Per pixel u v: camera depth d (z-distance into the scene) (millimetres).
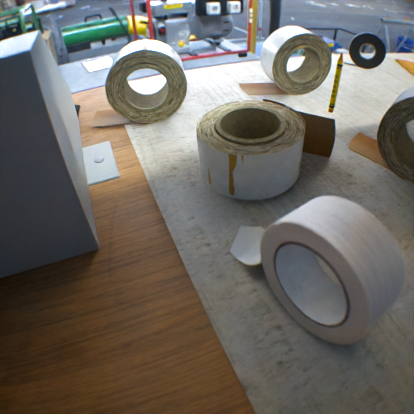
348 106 450
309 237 157
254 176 269
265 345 192
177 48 1894
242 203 293
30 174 188
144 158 351
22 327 200
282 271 203
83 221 232
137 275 238
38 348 189
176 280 234
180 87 381
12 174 183
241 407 164
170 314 213
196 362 187
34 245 227
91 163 343
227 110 308
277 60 428
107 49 3094
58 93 242
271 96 471
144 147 368
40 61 172
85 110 458
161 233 270
